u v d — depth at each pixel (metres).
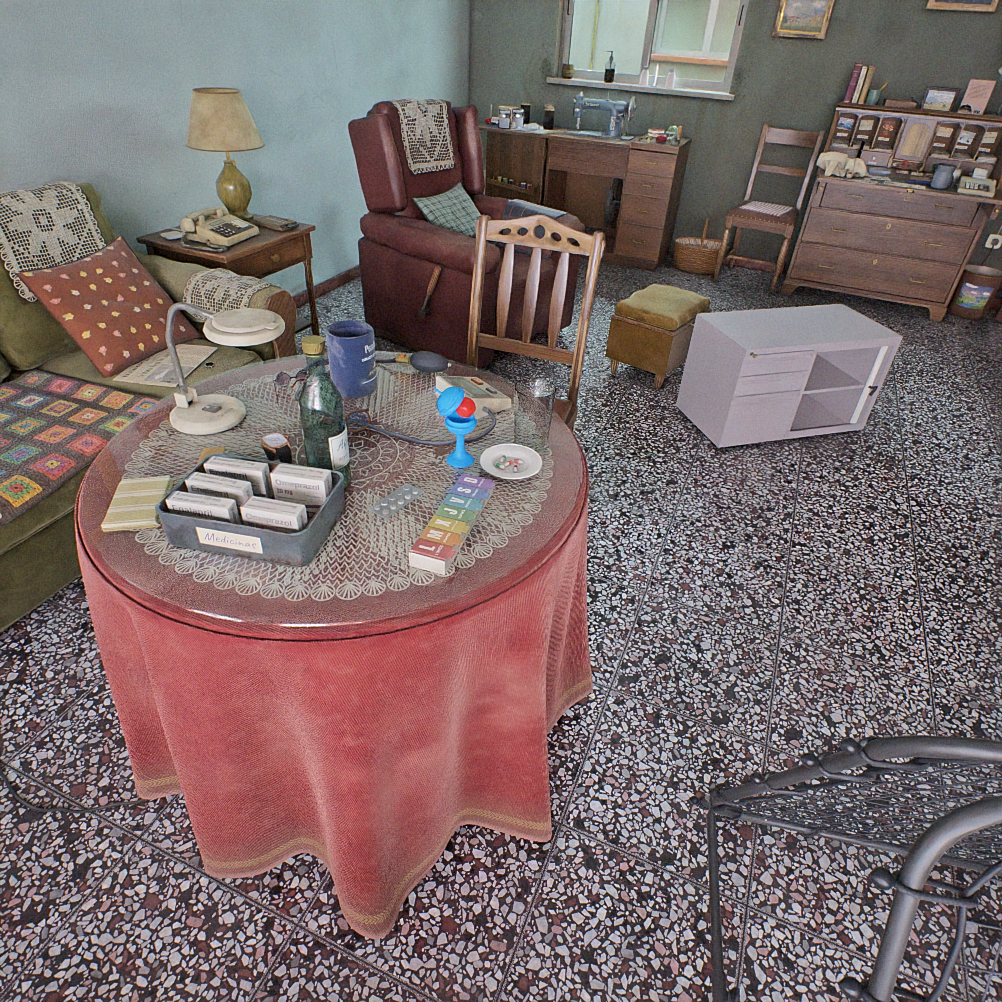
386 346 3.422
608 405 3.030
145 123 2.637
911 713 1.751
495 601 1.000
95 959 1.224
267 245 2.700
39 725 1.599
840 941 1.308
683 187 4.687
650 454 2.712
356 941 1.267
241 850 1.271
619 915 1.326
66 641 1.805
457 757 1.260
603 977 1.240
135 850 1.380
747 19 4.055
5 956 1.220
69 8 2.269
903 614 2.044
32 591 1.764
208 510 0.986
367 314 3.430
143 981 1.200
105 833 1.405
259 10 2.993
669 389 3.188
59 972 1.205
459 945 1.270
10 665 1.734
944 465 2.755
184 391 1.306
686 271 4.647
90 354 2.070
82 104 2.395
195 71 2.779
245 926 1.278
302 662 0.927
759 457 2.734
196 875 1.347
